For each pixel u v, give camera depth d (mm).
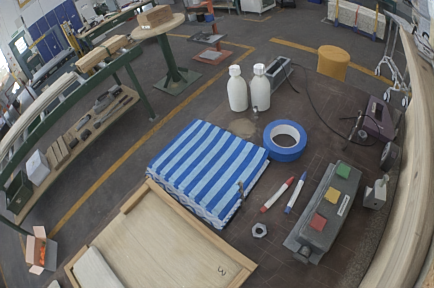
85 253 412
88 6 4116
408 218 103
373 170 435
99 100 1936
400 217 279
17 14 3692
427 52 219
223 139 581
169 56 2170
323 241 322
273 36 2870
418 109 158
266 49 2623
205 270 379
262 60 2451
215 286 353
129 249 432
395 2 2215
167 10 1768
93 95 2821
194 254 405
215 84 2289
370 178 425
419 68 203
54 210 1622
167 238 438
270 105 654
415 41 260
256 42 2805
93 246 428
